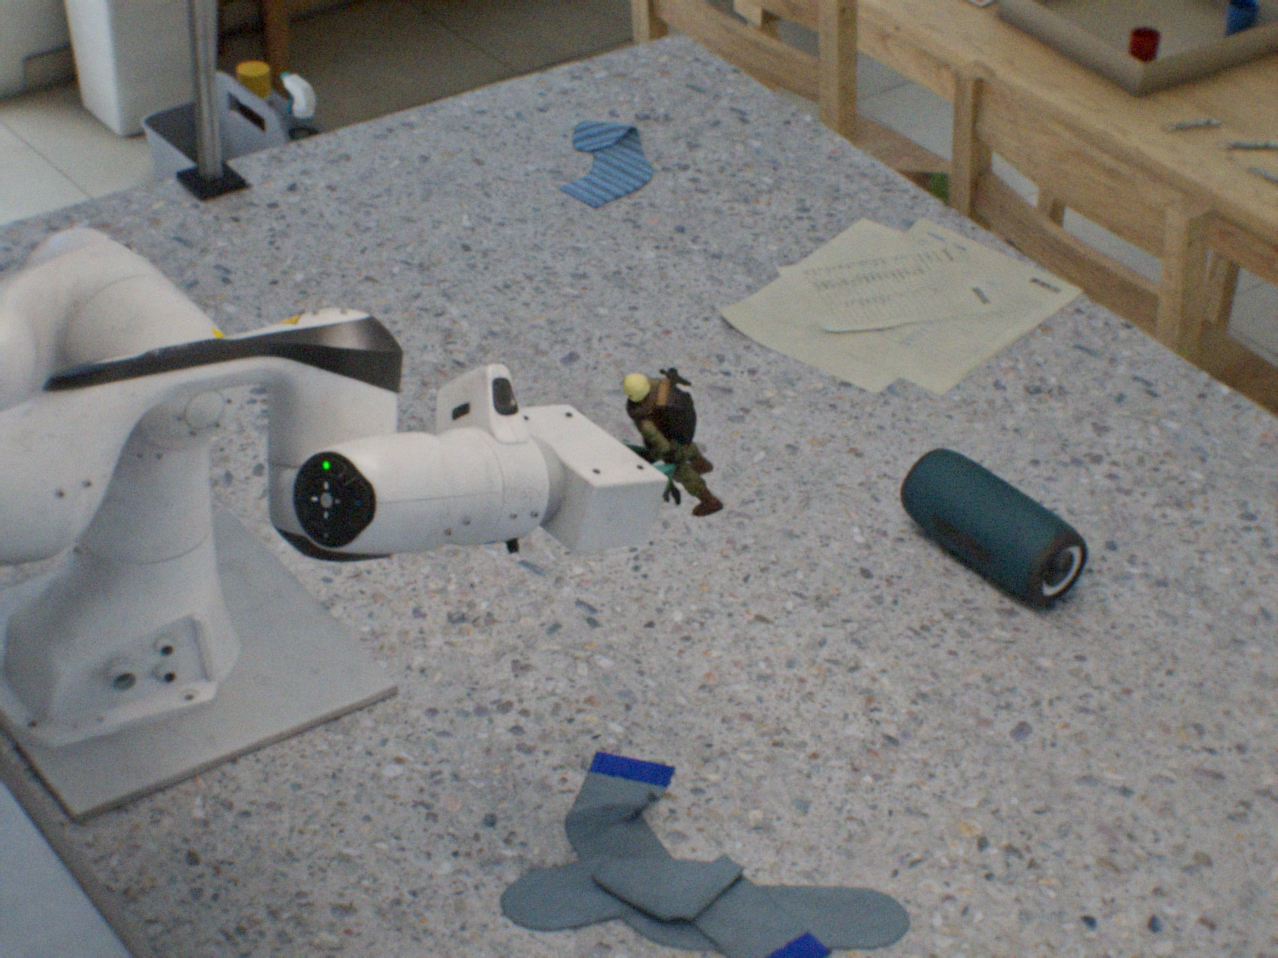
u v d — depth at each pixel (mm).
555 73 3301
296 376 1923
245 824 2187
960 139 3153
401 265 2915
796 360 2786
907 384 2756
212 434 2097
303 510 1874
